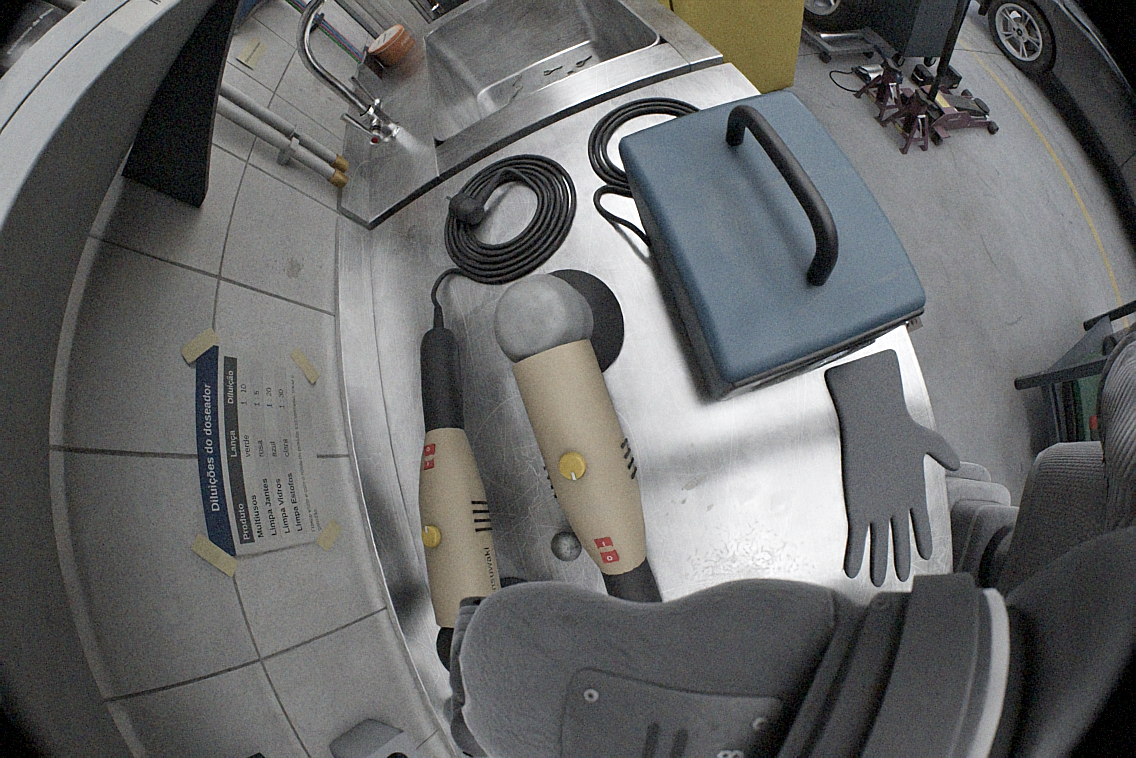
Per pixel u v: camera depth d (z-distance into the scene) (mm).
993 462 681
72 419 112
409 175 548
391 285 517
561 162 440
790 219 197
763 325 198
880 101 925
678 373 356
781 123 203
